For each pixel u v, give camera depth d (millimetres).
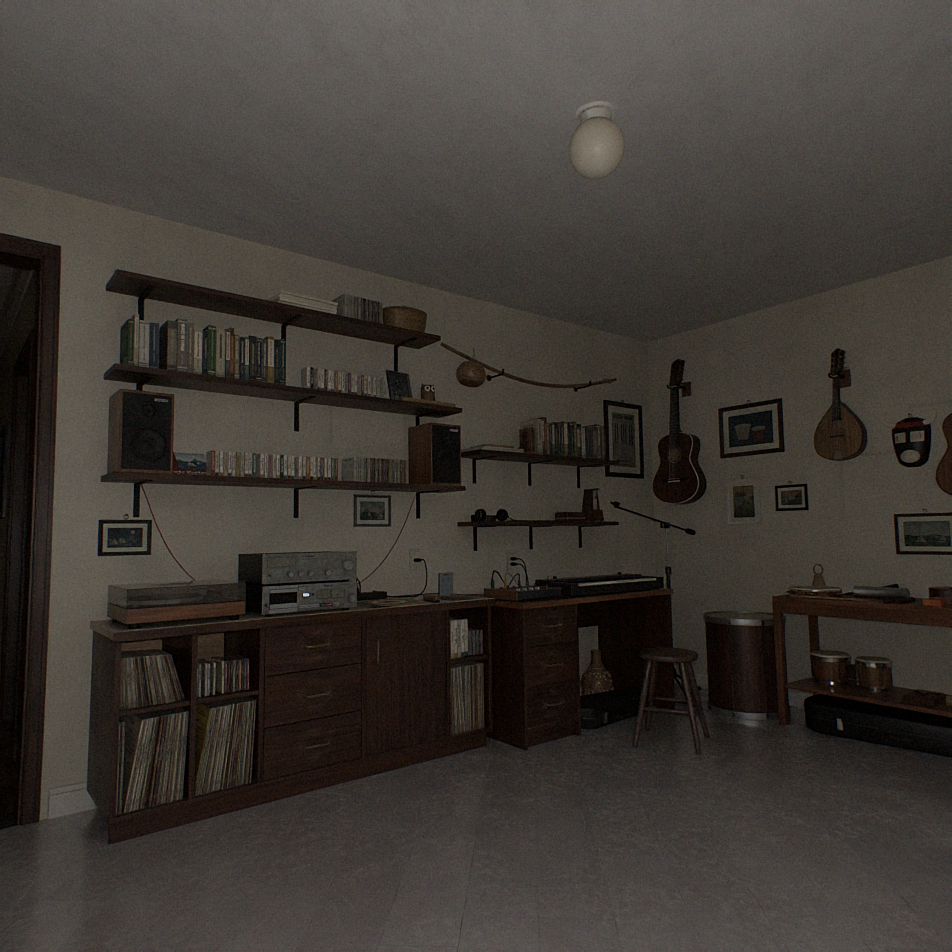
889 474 3871
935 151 2672
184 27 1968
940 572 3662
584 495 4557
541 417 4229
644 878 2149
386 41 2027
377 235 3310
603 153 2296
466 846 2380
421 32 1993
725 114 2403
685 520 4899
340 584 3041
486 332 4245
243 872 2227
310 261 3549
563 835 2456
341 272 3655
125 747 2624
